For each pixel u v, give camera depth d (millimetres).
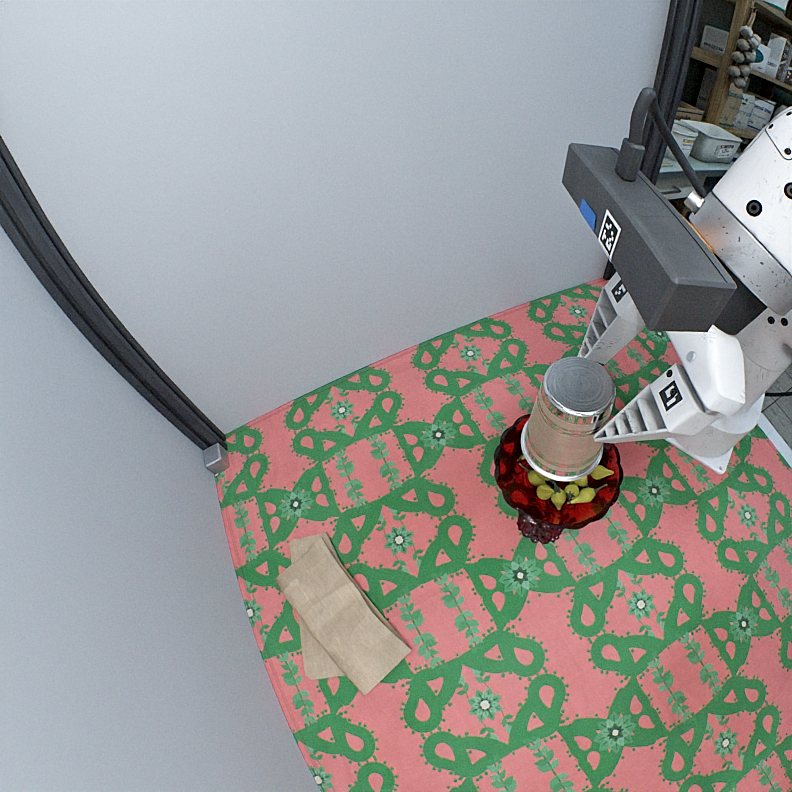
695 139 871
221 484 472
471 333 594
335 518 454
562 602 410
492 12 225
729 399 179
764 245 135
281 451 497
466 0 207
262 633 386
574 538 445
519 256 533
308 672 367
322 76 226
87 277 233
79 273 219
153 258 271
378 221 383
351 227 373
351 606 381
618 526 451
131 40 102
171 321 333
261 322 406
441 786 317
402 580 421
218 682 272
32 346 171
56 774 71
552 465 315
